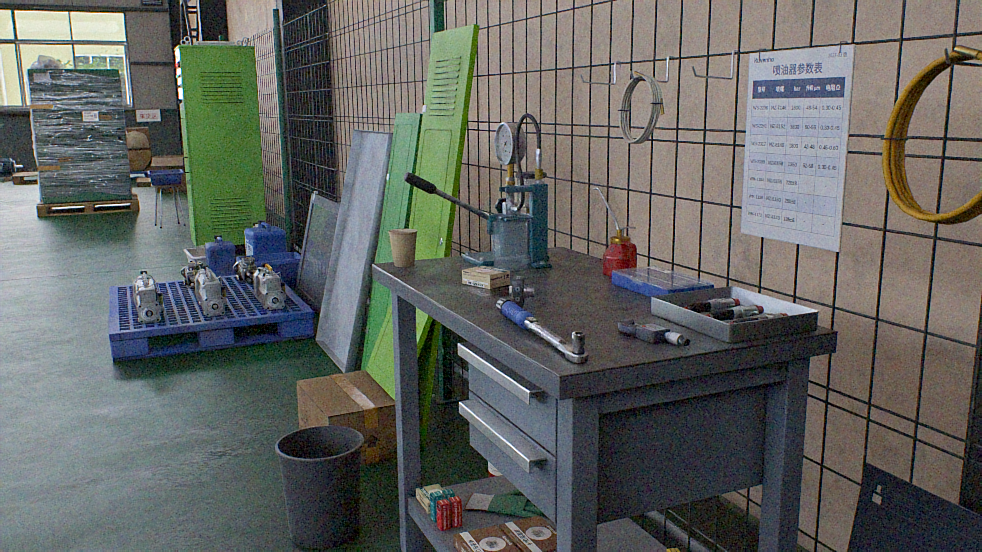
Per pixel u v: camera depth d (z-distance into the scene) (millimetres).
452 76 2948
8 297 5521
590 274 1977
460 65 2894
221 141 6796
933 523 1351
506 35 3657
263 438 3123
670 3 2595
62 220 9285
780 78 1579
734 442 1526
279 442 2383
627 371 1298
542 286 1855
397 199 3550
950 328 1817
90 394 3629
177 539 2402
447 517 2040
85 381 3802
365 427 2857
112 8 16485
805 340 1440
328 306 4364
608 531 2029
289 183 6384
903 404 1946
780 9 2178
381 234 3710
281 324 4375
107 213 9848
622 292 1787
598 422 1331
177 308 4550
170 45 17127
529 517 2037
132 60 16894
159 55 17078
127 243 7652
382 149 3906
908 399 1933
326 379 3168
